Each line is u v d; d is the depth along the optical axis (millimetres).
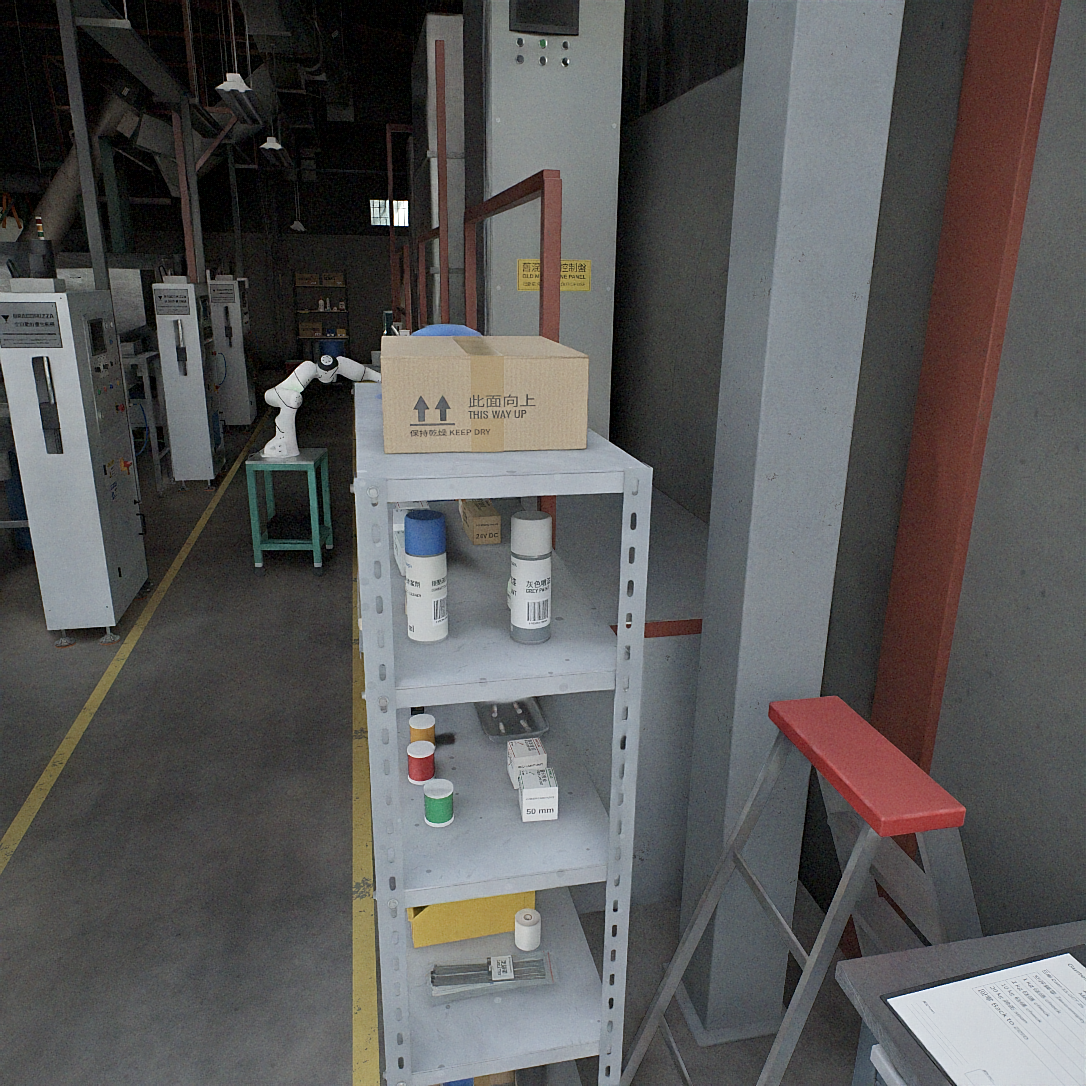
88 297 3929
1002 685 1696
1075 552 1505
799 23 1396
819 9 1396
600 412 3549
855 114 1459
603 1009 1420
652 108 3571
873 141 1479
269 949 2276
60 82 13787
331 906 2433
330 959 2246
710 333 3005
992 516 1699
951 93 1754
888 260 1987
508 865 1329
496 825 1425
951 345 1748
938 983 1125
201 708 3525
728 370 1714
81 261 6140
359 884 2521
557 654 1280
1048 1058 1016
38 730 3341
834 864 2360
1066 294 1496
